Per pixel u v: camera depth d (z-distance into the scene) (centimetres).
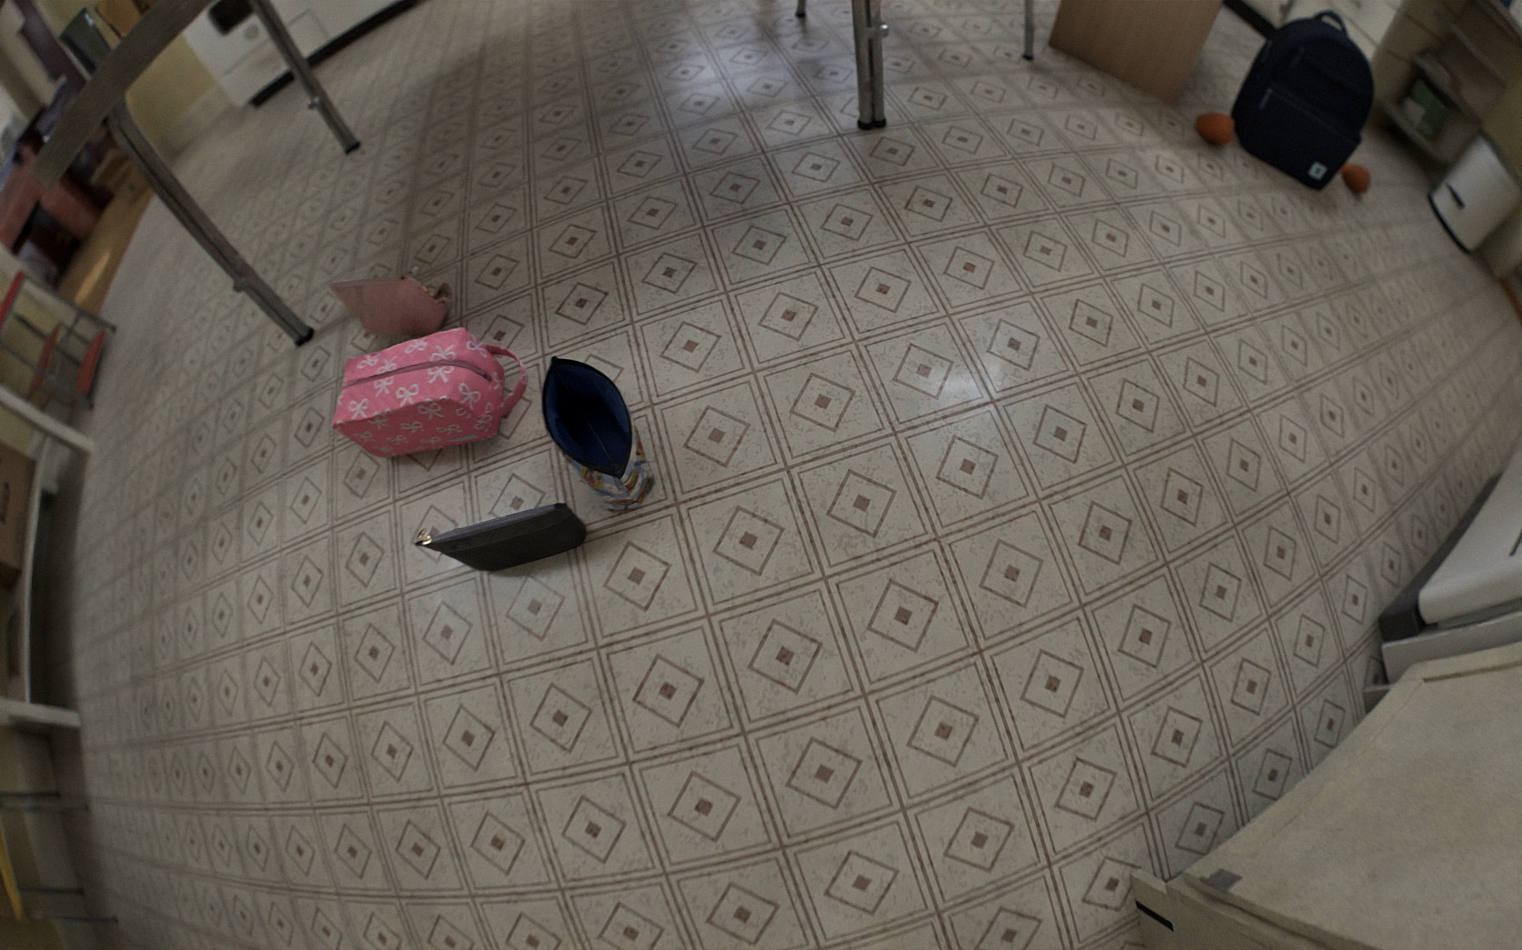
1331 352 75.9
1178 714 60.1
